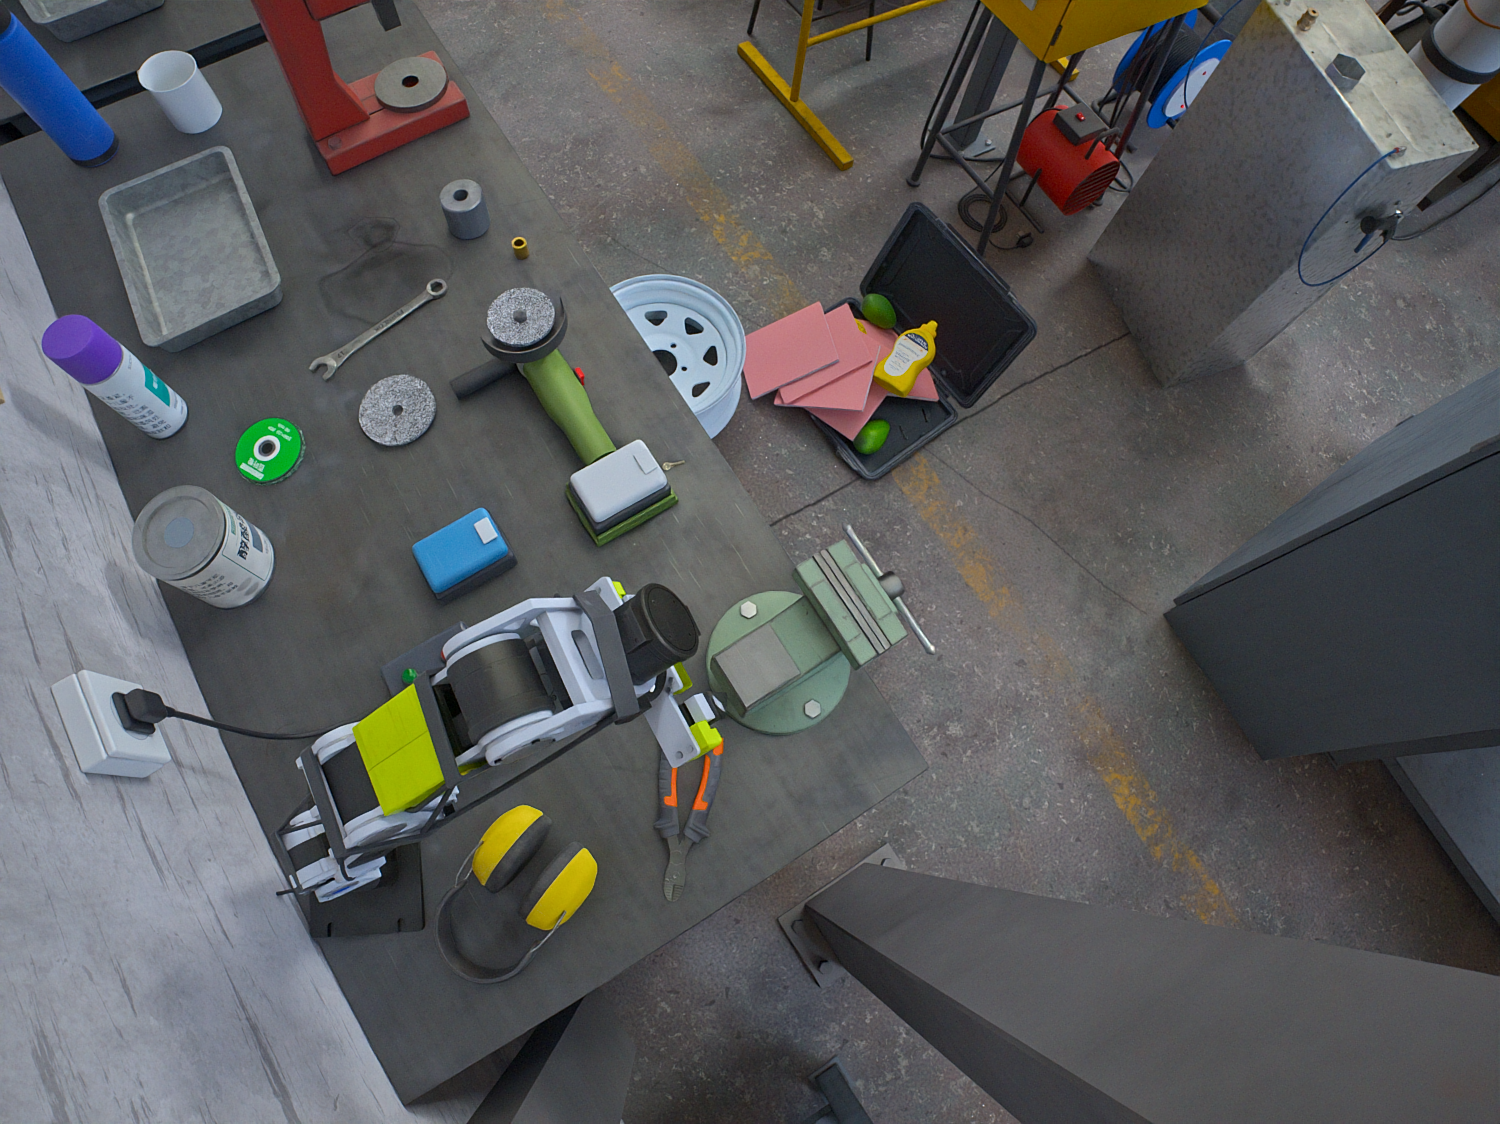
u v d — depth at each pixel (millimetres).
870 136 2274
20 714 580
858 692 970
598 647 516
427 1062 811
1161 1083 414
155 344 973
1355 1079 330
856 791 936
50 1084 438
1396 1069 321
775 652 881
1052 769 1790
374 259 1085
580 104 2223
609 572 985
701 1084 1544
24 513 724
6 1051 425
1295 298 1796
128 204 1060
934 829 1731
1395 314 2285
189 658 909
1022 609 1892
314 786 554
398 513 983
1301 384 2166
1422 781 1668
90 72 1147
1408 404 2189
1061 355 2108
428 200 1121
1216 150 1664
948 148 2024
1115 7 1527
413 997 829
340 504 980
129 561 890
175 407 966
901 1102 1563
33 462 786
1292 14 1416
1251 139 1570
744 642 881
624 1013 1572
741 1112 1535
